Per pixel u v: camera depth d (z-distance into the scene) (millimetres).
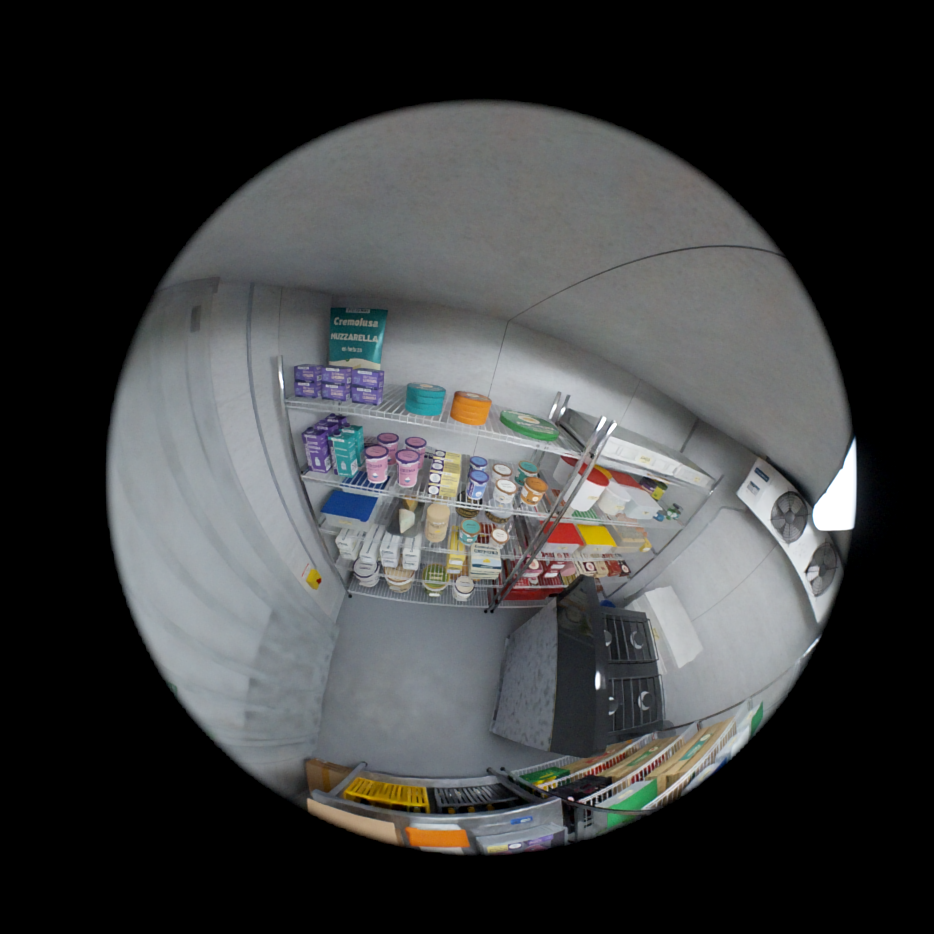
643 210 55
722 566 843
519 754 697
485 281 407
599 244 142
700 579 990
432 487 842
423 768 530
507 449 1295
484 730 852
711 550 968
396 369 976
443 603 1502
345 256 269
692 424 1231
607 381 1062
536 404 1136
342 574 1469
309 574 963
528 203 108
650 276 152
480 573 1315
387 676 1043
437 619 1512
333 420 830
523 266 278
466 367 1001
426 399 634
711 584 886
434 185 89
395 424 1151
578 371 1030
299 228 110
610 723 443
